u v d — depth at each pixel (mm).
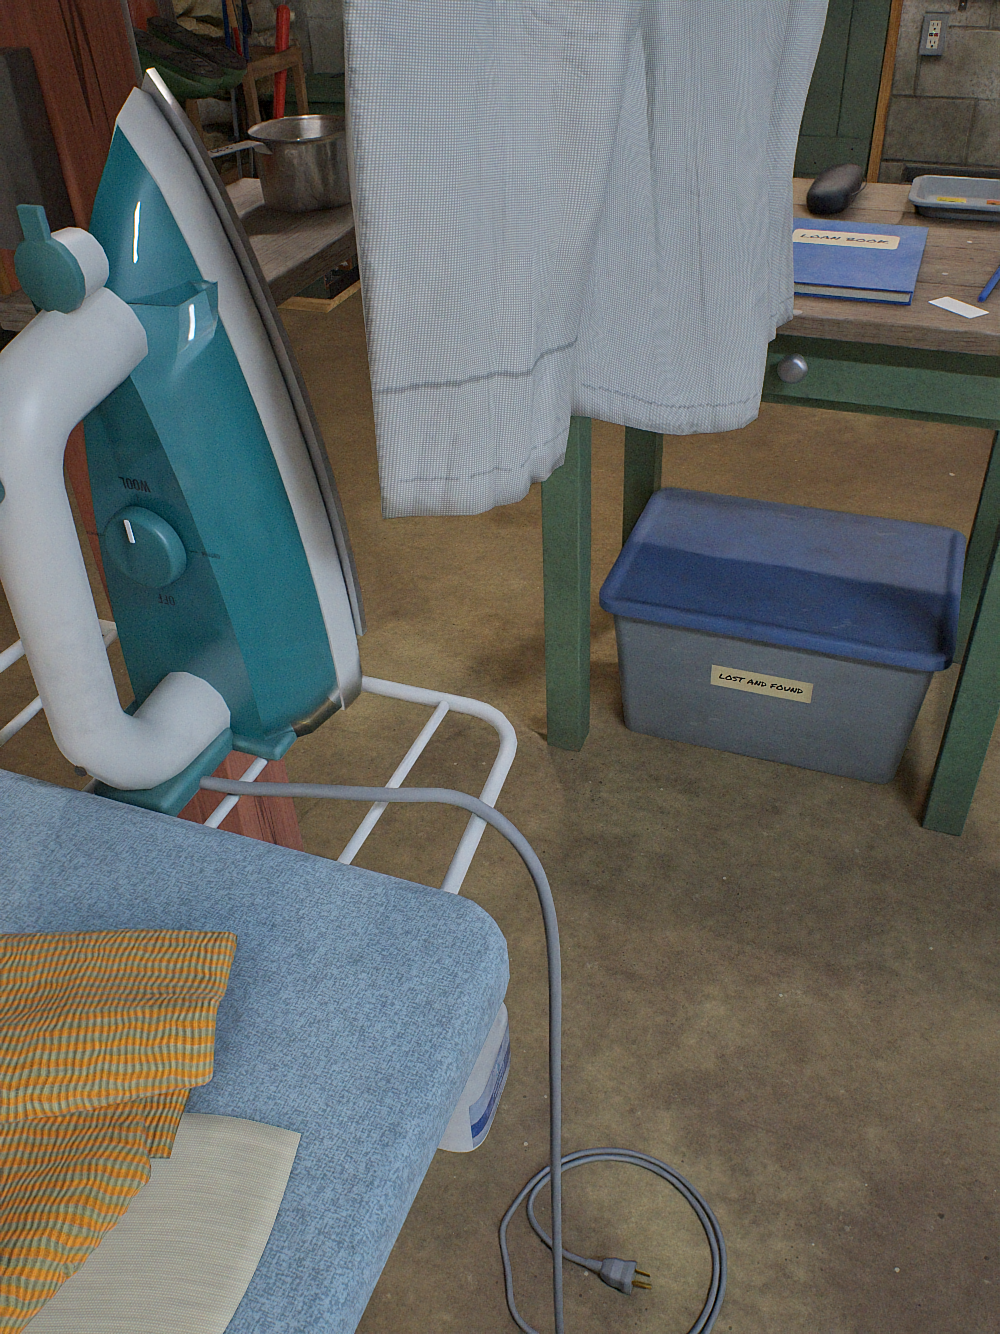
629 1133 1273
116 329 400
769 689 1654
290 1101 362
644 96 501
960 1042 1347
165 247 416
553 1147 650
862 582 1657
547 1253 1169
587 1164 1246
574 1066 1344
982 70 3478
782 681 1635
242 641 487
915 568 1682
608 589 1662
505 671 1964
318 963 405
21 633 415
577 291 445
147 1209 333
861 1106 1287
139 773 470
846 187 1471
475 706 547
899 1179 1216
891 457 2536
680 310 575
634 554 1743
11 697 1960
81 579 411
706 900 1539
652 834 1641
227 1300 312
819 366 1281
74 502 2520
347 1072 369
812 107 3726
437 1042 377
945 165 3678
